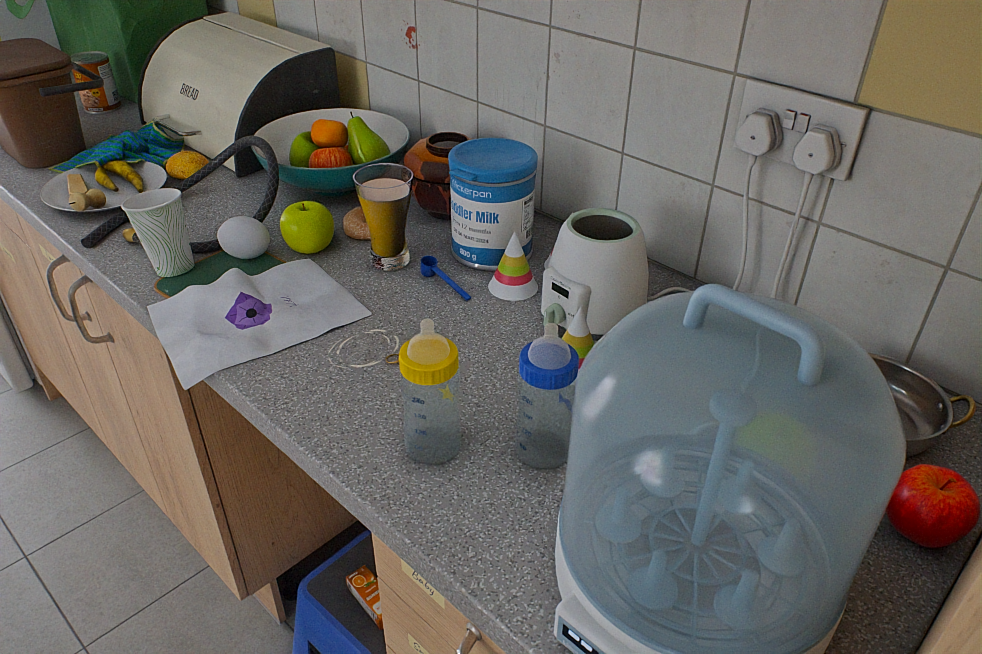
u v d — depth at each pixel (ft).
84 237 3.829
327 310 3.369
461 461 2.681
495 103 4.100
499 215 3.531
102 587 5.679
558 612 2.013
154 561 5.869
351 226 3.909
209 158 4.748
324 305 3.393
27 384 7.242
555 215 4.137
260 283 3.561
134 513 6.244
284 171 4.003
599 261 3.073
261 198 4.313
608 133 3.652
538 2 3.618
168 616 5.490
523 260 3.477
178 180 4.489
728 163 3.268
